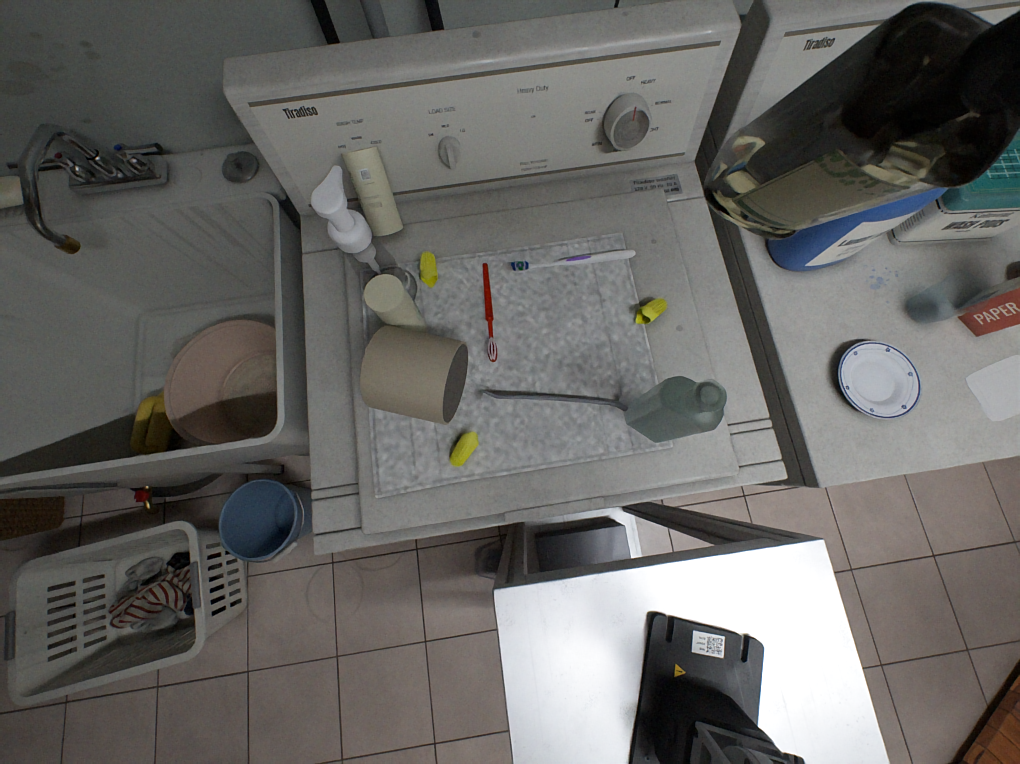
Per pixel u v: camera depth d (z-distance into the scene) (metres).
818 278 0.604
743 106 0.585
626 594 0.450
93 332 0.866
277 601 1.353
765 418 0.561
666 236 0.594
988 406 0.559
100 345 0.876
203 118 0.682
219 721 1.277
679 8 0.501
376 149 0.513
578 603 0.448
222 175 0.716
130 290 0.893
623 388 0.540
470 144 0.575
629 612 0.446
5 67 0.567
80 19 0.528
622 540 1.150
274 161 0.556
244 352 0.934
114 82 0.607
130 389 0.925
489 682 1.295
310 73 0.483
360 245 0.432
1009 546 1.374
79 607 1.249
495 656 1.312
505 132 0.567
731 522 0.641
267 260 0.867
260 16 0.555
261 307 0.984
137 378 0.943
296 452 0.867
